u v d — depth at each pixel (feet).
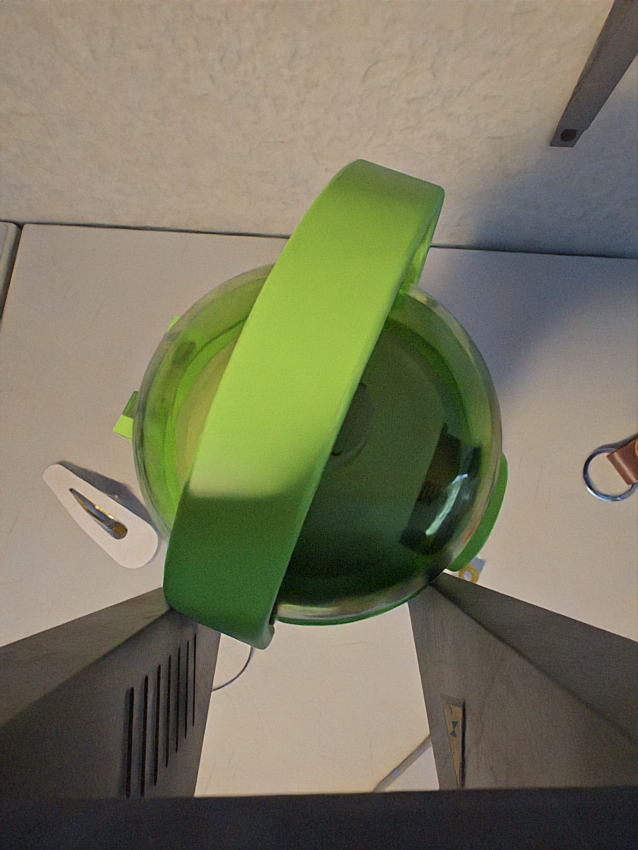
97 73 0.811
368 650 0.924
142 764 0.226
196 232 1.176
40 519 0.971
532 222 1.084
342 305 0.184
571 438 1.030
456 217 1.082
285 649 0.922
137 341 1.066
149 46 0.764
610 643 0.196
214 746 0.881
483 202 1.036
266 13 0.711
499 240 1.146
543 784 0.165
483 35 0.723
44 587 0.941
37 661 0.186
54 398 1.032
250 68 0.789
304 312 0.183
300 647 0.923
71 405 1.029
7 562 0.951
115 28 0.742
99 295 1.091
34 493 0.984
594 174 0.951
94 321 1.076
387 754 0.882
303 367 0.179
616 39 0.689
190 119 0.884
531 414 1.041
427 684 0.351
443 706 0.300
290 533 0.182
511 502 0.996
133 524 0.951
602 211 1.042
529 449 1.023
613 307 1.106
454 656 0.277
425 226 0.208
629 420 1.042
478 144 0.901
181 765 0.290
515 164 0.939
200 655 0.338
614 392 1.057
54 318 1.076
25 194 1.086
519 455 1.019
